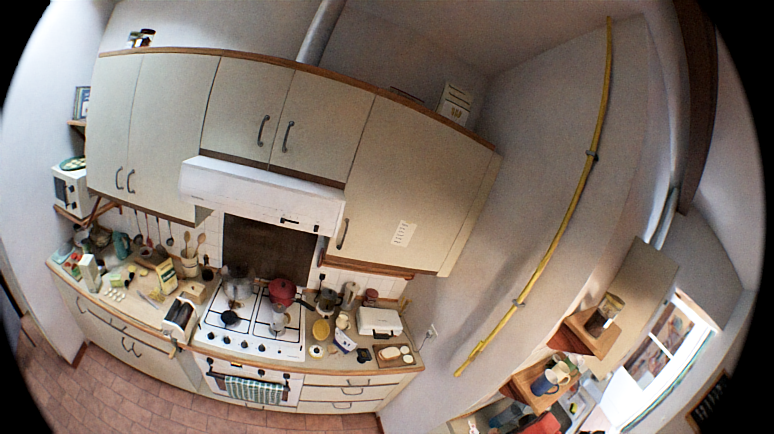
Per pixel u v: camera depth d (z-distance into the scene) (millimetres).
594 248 465
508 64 885
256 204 630
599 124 440
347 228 849
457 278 1075
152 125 513
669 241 864
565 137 614
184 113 548
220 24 633
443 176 897
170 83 478
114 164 489
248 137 661
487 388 669
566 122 607
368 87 690
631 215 443
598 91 448
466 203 980
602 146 461
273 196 645
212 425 768
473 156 890
